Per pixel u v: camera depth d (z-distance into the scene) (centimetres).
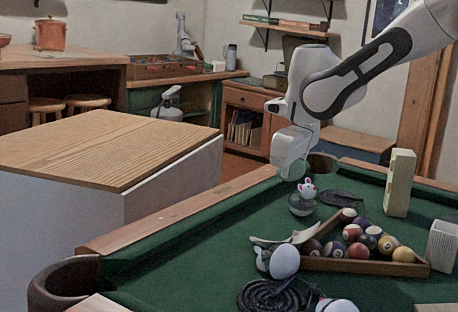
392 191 139.1
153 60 358.4
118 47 359.4
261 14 412.8
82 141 167.2
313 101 88.1
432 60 339.3
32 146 155.8
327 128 382.7
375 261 107.7
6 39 268.1
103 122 193.6
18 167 137.5
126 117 205.6
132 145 170.0
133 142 173.4
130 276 95.3
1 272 147.5
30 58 247.3
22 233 142.5
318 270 106.5
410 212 146.3
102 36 344.3
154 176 149.5
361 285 102.7
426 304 97.0
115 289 92.2
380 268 107.5
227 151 411.7
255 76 427.5
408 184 138.6
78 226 138.5
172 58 382.7
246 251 110.7
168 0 394.3
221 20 433.2
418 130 353.4
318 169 183.2
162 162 157.0
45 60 249.3
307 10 392.1
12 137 161.9
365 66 84.3
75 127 182.1
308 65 96.9
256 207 135.5
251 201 136.8
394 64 84.3
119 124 193.8
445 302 100.4
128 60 298.9
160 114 287.5
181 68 349.2
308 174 168.7
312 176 167.1
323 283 101.6
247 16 385.1
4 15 279.9
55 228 140.0
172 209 117.5
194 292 92.8
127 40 365.5
